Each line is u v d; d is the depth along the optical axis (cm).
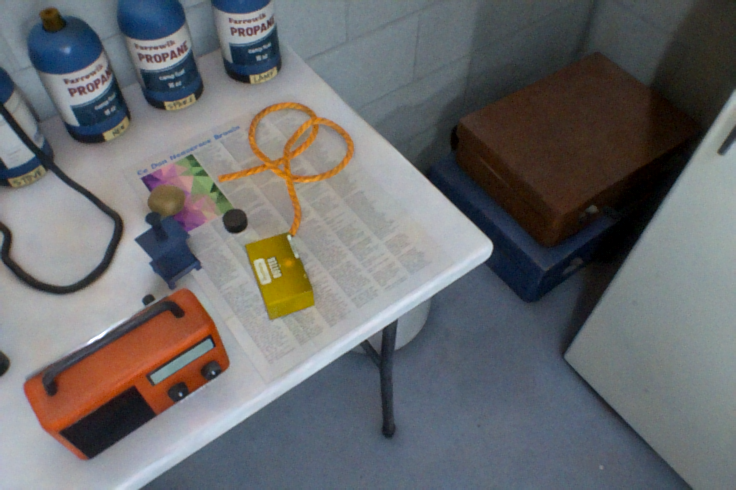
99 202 85.5
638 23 174.3
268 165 90.6
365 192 90.2
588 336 138.1
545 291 164.3
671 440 131.8
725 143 82.6
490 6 153.0
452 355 156.4
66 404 59.2
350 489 137.1
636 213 167.0
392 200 89.4
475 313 163.5
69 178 83.3
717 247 97.4
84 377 60.8
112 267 81.9
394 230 86.3
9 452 67.8
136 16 86.2
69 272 81.4
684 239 102.0
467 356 156.3
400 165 93.5
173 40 89.9
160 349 62.8
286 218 87.1
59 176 82.3
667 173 167.4
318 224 86.6
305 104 100.9
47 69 83.1
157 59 91.0
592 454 142.6
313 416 146.5
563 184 146.5
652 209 175.2
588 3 180.8
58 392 59.9
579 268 170.2
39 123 97.3
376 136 97.0
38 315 77.6
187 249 78.0
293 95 102.1
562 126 157.9
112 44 98.9
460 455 141.9
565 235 153.1
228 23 93.9
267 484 137.4
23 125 84.2
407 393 150.3
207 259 82.9
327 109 100.3
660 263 109.1
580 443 144.0
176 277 79.2
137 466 67.2
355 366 154.1
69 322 77.1
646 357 125.0
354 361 154.9
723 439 118.2
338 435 144.0
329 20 123.7
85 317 77.6
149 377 62.8
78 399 59.6
